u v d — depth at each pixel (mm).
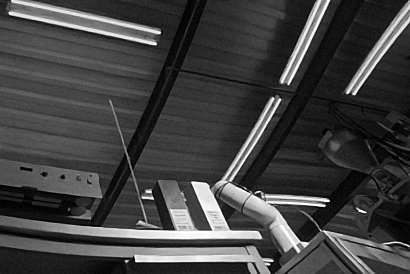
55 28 3573
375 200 3064
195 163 4354
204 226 962
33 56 3668
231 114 3968
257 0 3412
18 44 3665
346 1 3290
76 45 3660
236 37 3594
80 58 3702
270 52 3663
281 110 4012
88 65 3702
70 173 1332
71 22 3267
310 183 4641
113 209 4714
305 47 3312
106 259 809
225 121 4066
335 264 700
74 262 894
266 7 3394
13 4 3205
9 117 4041
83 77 3812
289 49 3645
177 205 1010
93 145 4144
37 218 1280
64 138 4133
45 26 3565
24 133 4086
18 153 4209
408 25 3481
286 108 3932
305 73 3716
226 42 3600
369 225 3015
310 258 736
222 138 4181
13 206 1272
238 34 3579
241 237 876
